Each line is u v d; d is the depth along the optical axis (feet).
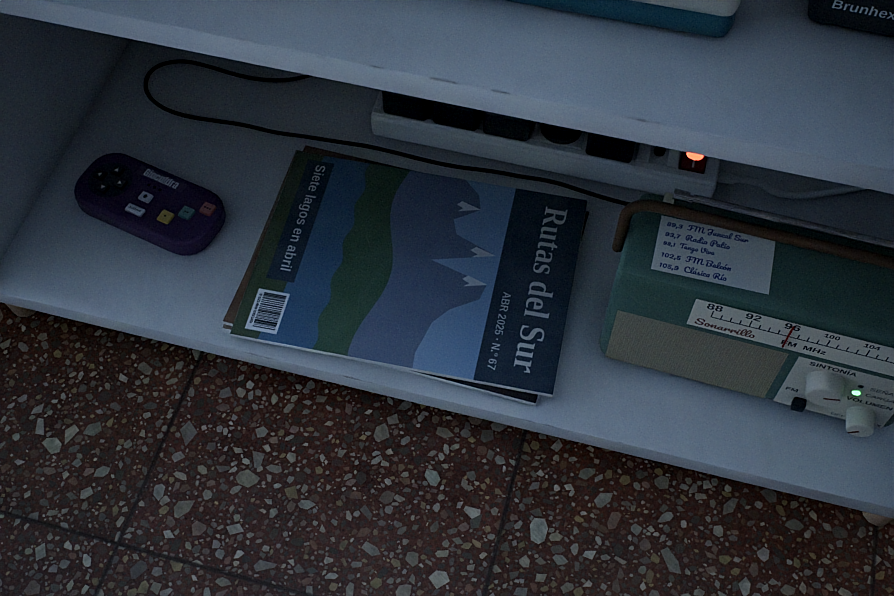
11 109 3.031
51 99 3.225
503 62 1.929
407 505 3.067
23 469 3.120
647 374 2.966
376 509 3.060
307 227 3.162
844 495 2.783
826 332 2.563
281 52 1.956
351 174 3.266
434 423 3.202
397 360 2.930
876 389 2.698
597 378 2.959
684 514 3.056
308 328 2.982
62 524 3.033
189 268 3.143
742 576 2.963
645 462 3.139
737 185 3.311
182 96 3.494
